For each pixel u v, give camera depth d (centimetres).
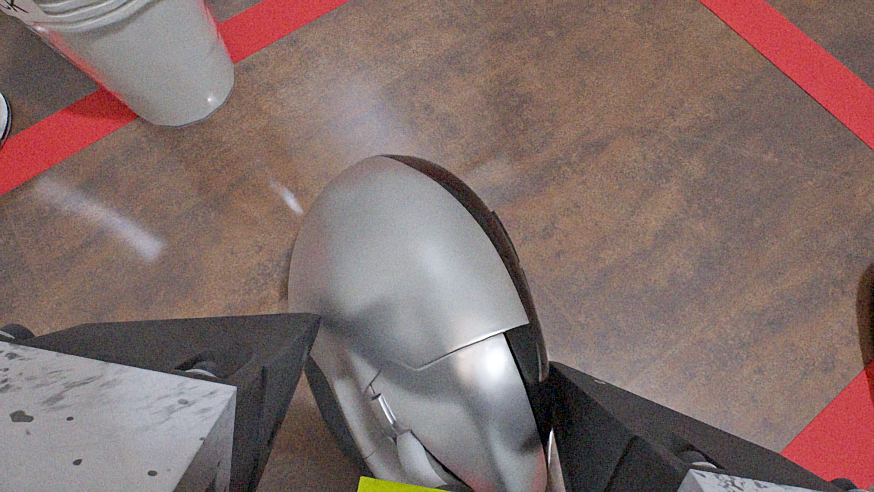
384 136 20.6
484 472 10.5
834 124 20.5
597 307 18.0
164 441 5.1
